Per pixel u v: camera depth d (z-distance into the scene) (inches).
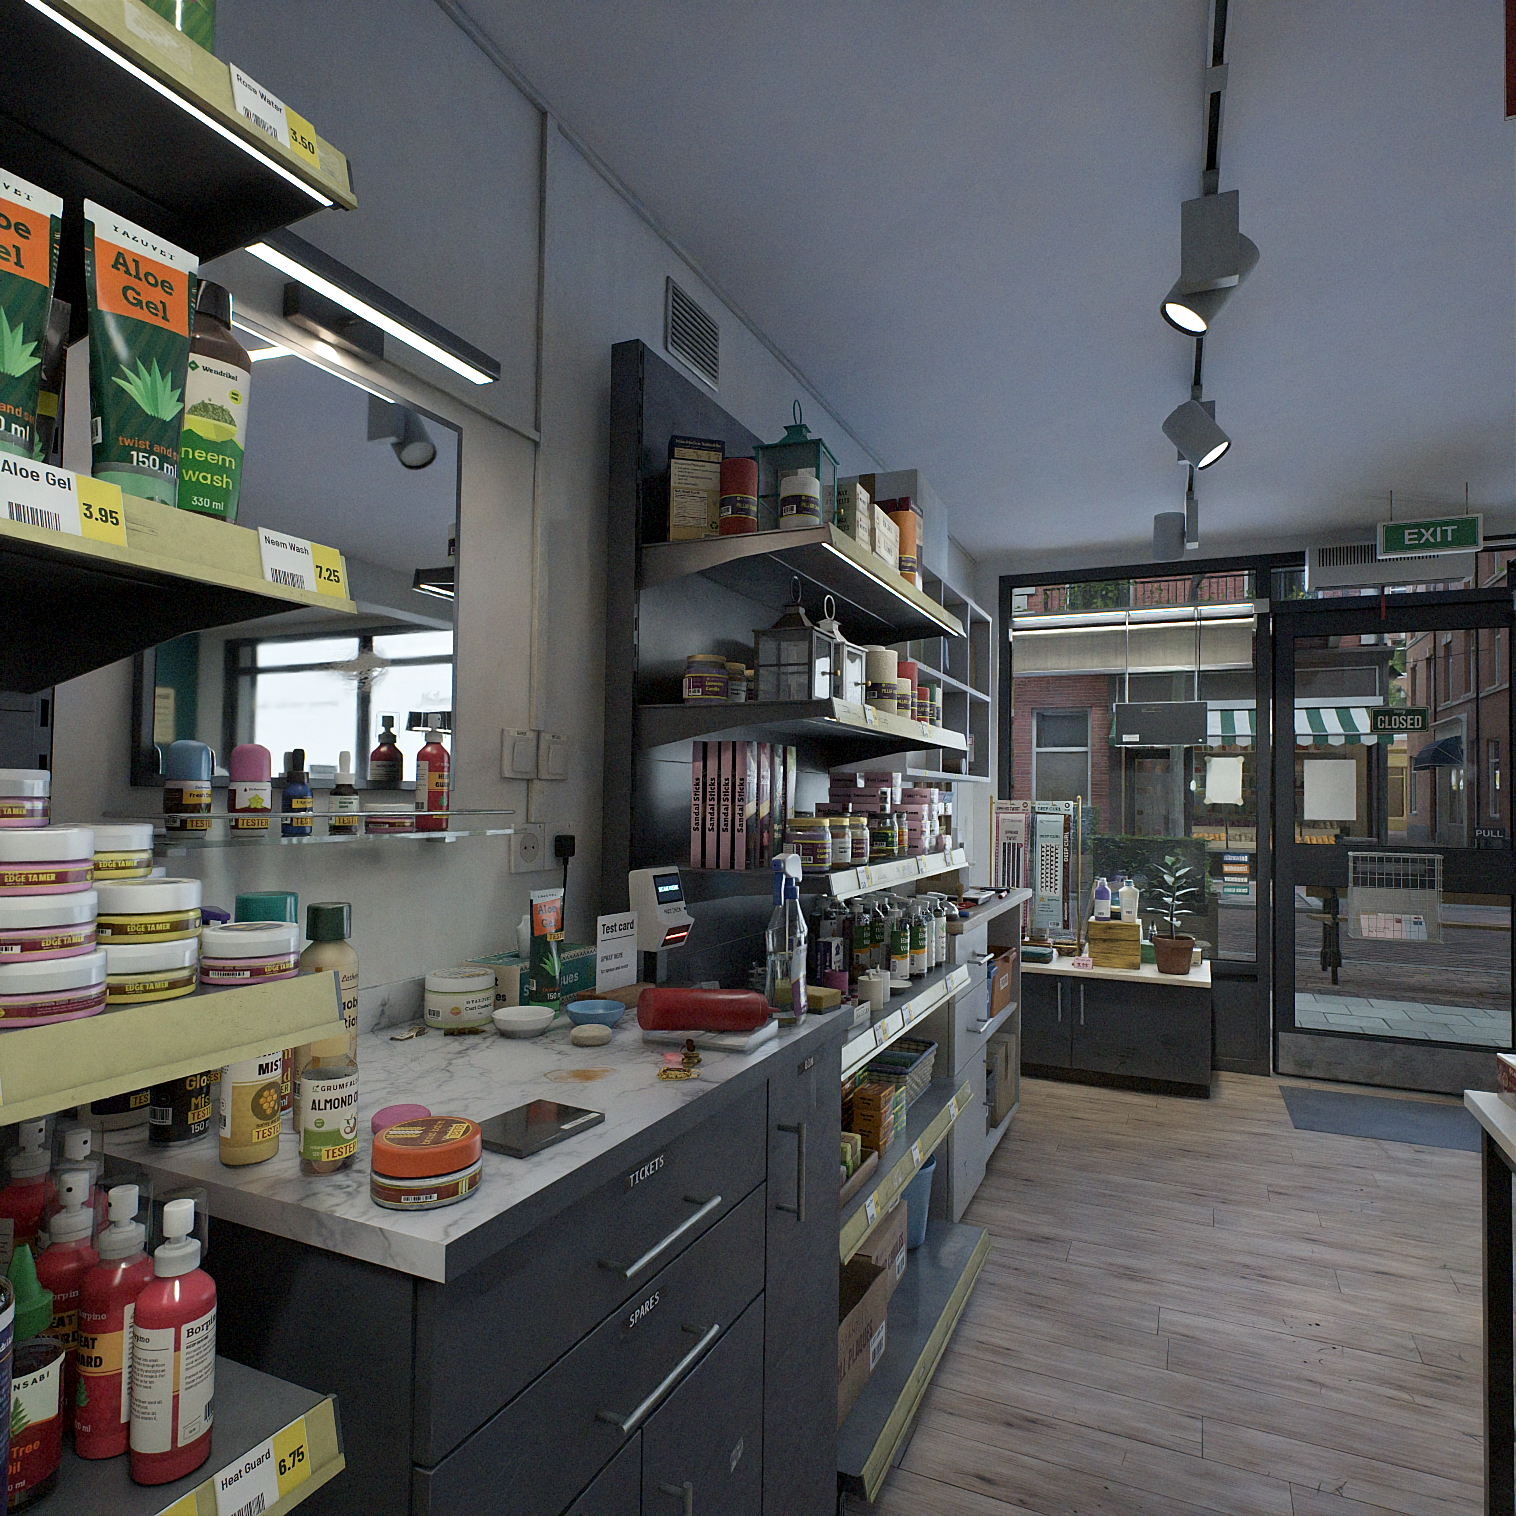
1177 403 114.61
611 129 68.76
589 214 71.56
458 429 57.96
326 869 50.09
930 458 134.29
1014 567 190.39
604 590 73.41
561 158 68.42
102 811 39.87
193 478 26.52
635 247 77.38
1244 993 172.54
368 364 52.58
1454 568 156.10
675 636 74.70
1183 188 74.46
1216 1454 71.16
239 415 27.36
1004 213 77.96
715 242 82.61
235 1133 33.18
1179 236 80.79
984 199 76.17
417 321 49.28
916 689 87.27
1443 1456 71.28
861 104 65.93
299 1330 30.21
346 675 50.31
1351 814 167.39
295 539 25.79
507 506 63.13
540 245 66.00
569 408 69.32
